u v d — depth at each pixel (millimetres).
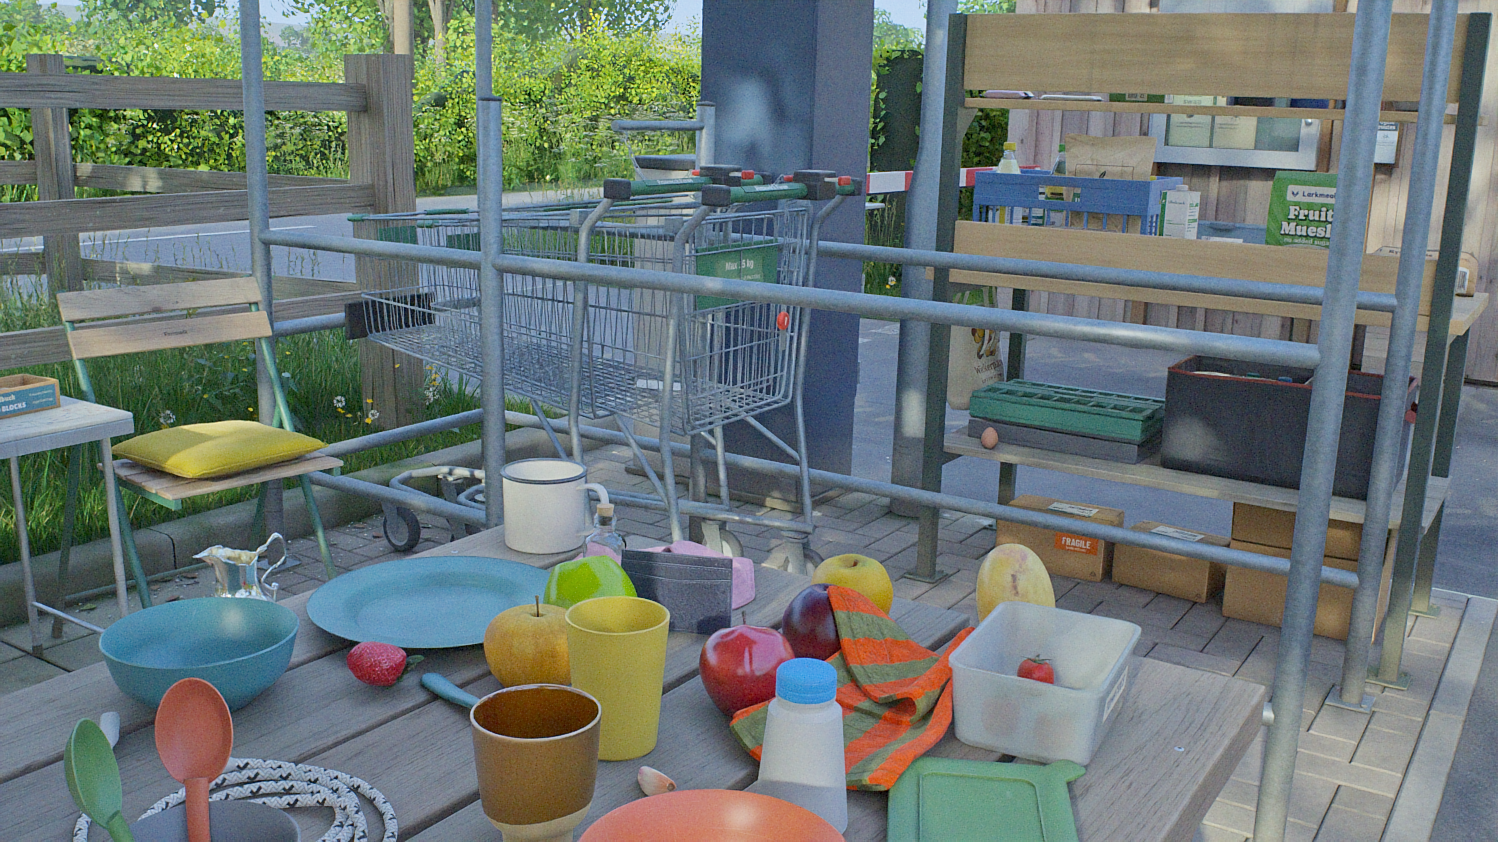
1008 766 940
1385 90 2809
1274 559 2922
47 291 5796
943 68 3868
